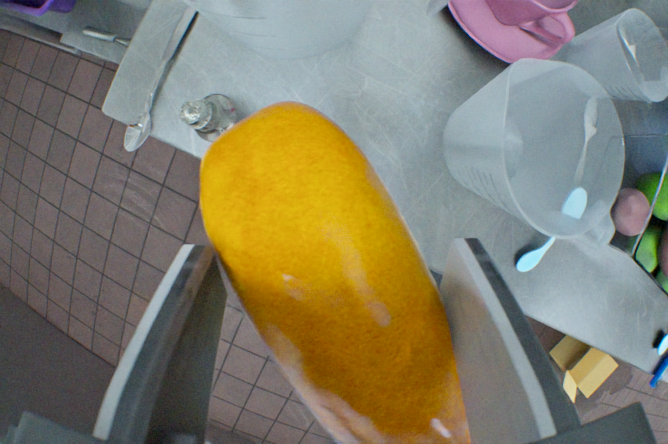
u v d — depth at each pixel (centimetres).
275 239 8.0
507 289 7.1
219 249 8.9
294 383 8.8
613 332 40.2
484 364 6.7
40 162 115.1
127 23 70.1
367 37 31.0
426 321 8.4
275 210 8.1
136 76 30.5
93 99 111.8
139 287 129.0
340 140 9.3
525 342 5.7
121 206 121.7
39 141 113.1
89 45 70.3
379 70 31.8
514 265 36.7
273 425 145.9
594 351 137.9
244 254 8.2
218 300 9.1
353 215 8.2
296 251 7.9
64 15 80.1
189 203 122.9
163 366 5.6
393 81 32.1
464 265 8.2
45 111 110.5
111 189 120.1
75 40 69.4
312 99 32.1
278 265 7.9
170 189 121.5
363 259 7.9
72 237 123.1
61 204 119.8
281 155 8.7
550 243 34.8
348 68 31.6
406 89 32.3
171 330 6.3
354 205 8.3
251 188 8.5
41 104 109.6
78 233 122.9
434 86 32.3
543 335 142.7
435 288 9.6
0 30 97.0
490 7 29.5
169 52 29.4
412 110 32.7
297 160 8.5
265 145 8.9
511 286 37.2
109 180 119.3
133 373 5.2
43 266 125.1
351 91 32.1
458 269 8.6
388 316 7.8
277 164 8.6
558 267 37.1
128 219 122.9
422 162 33.8
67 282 127.3
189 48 30.3
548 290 37.7
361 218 8.2
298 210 8.1
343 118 32.7
